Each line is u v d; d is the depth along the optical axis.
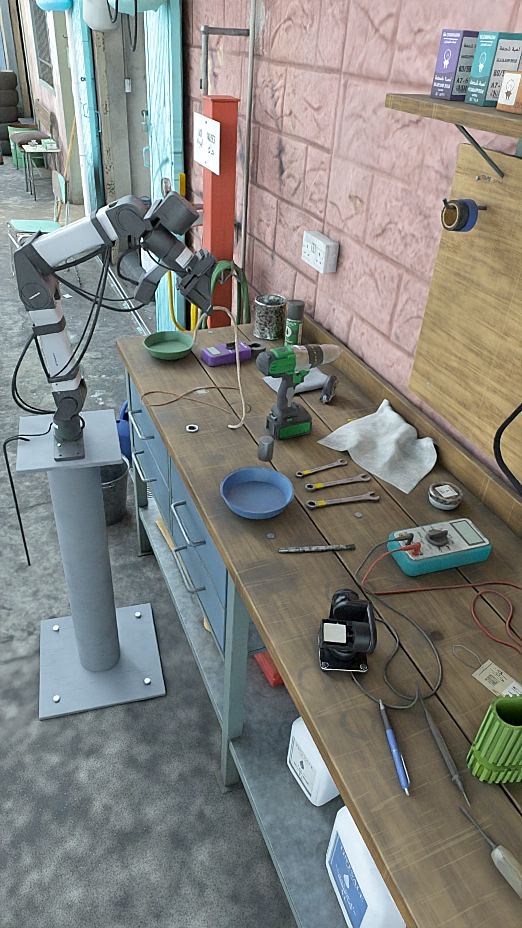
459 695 0.955
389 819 0.799
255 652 1.462
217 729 1.829
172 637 2.092
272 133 2.051
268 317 1.946
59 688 1.898
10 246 4.669
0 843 1.551
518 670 0.998
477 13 1.167
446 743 0.889
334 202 1.755
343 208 1.714
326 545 1.215
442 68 1.030
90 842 1.561
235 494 1.305
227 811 1.640
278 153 2.024
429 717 0.913
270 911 1.460
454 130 1.280
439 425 1.506
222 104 1.972
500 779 0.847
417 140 1.401
